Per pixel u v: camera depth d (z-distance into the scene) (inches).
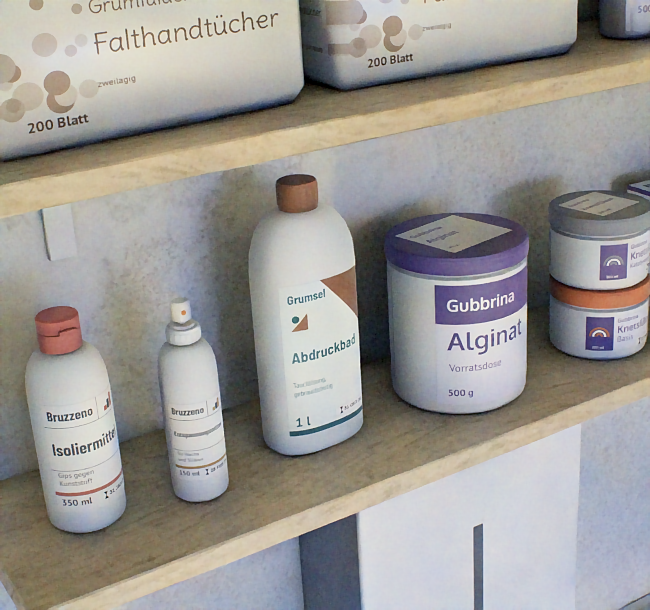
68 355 32.06
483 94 33.14
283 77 32.03
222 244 39.03
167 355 33.38
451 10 34.71
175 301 33.27
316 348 35.96
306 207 34.94
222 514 34.24
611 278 41.33
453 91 33.18
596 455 53.09
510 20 35.94
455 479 41.24
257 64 31.43
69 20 27.99
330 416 37.07
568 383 41.04
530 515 44.06
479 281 37.38
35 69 27.84
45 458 32.85
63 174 27.05
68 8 27.89
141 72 29.49
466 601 43.52
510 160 44.93
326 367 36.39
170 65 29.91
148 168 28.16
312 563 44.09
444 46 34.97
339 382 36.90
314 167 40.12
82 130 28.99
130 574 31.60
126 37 28.98
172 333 33.24
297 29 32.03
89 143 29.68
